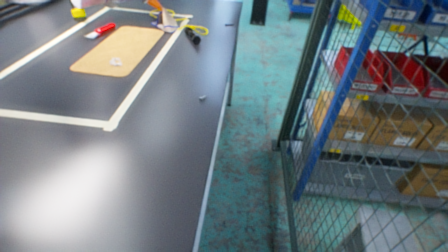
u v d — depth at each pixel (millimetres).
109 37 1186
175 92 882
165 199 560
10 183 563
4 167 594
